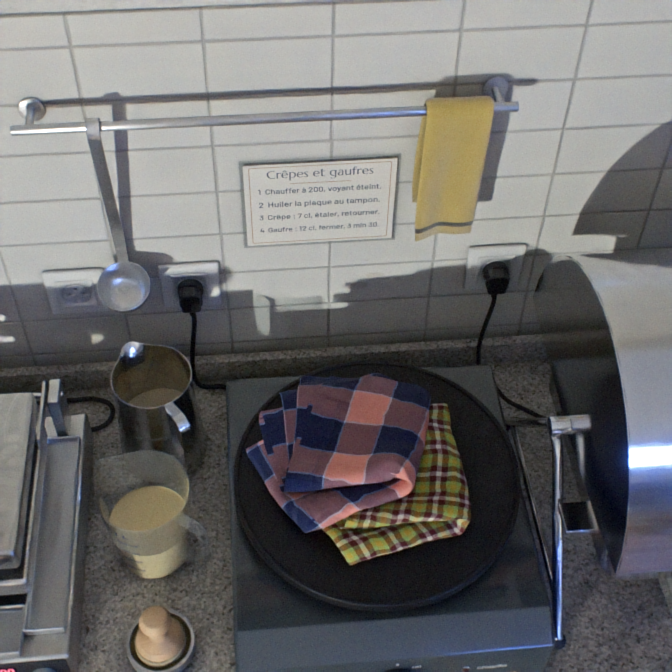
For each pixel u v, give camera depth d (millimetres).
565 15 1203
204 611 1354
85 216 1365
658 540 1099
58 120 1247
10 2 1133
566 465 1510
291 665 1203
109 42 1174
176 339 1565
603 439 1142
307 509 1248
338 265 1478
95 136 1203
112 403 1572
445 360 1617
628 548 1102
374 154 1332
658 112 1323
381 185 1366
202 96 1240
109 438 1530
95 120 1199
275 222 1398
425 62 1233
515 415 1567
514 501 1293
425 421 1324
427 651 1214
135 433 1405
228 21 1168
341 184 1358
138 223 1383
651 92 1298
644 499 1075
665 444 1068
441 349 1595
